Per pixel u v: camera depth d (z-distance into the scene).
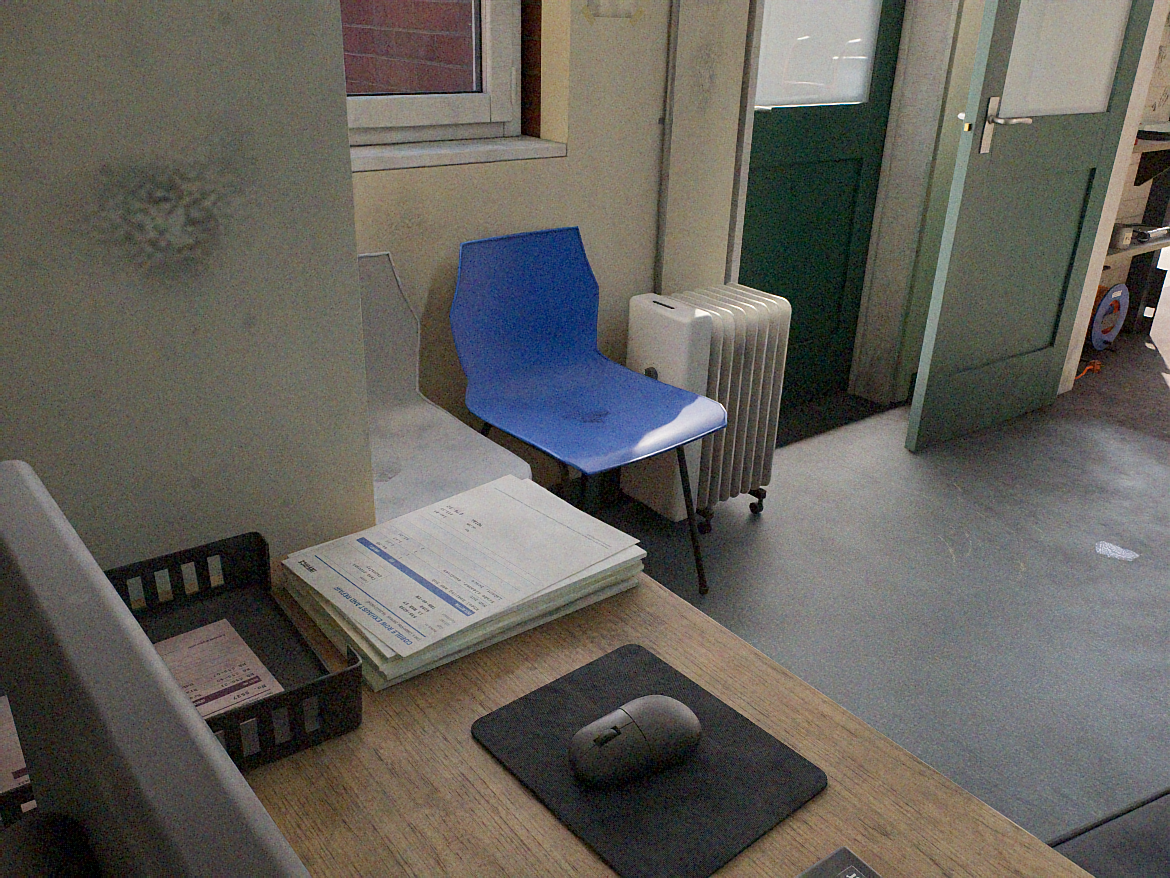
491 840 0.693
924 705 1.974
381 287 1.990
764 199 2.983
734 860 0.684
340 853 0.678
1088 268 3.411
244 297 0.951
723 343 2.393
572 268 2.290
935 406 3.078
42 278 0.837
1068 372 3.630
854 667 2.082
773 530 2.619
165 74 0.840
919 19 3.033
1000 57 2.645
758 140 2.860
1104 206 3.350
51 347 0.860
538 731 0.792
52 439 0.887
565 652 0.896
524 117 2.363
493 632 0.889
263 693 0.820
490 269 2.154
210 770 0.185
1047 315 3.317
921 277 3.340
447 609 0.893
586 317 2.344
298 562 0.958
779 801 0.731
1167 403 3.599
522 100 2.354
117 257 0.868
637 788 0.738
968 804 0.740
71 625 0.226
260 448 1.017
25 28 0.768
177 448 0.962
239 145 0.899
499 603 0.904
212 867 0.165
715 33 2.410
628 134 2.352
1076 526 2.697
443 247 2.146
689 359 2.303
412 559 0.970
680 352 2.306
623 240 2.459
